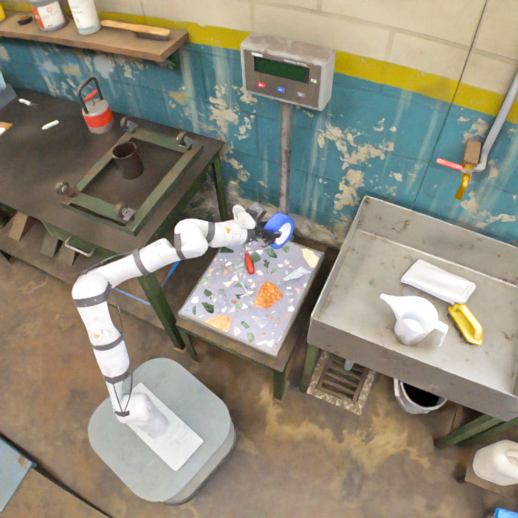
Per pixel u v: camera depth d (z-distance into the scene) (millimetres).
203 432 1496
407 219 1451
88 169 1505
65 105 1748
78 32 1290
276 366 1509
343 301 1443
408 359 1139
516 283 1439
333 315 1414
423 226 1441
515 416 1130
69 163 1529
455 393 1180
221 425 1509
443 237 1437
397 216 1462
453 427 1584
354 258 1541
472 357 1308
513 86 915
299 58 1017
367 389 1860
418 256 1537
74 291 1061
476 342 1300
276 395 1801
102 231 1336
